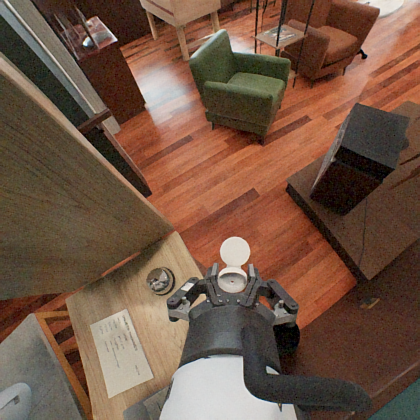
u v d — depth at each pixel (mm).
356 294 1138
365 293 1053
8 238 238
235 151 1933
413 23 2393
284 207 1637
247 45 2794
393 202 1315
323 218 1368
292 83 2253
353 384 53
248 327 61
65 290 531
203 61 1423
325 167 1105
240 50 2750
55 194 230
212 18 2505
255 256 1522
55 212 256
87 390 1282
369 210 1327
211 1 2282
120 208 353
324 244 1465
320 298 1318
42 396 538
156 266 584
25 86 133
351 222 1319
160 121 2284
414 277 843
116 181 287
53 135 168
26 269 324
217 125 2110
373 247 1222
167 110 2350
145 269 585
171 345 489
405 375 472
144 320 526
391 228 1246
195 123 2173
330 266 1392
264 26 3011
